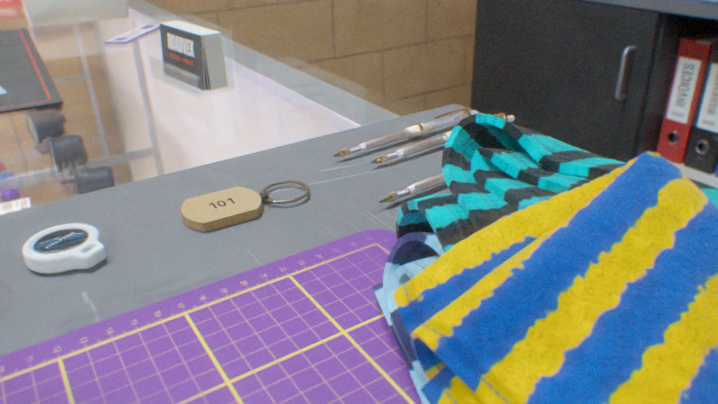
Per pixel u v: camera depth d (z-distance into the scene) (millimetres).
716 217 200
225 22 1817
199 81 557
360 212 342
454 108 507
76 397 213
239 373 223
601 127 1553
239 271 290
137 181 386
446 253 215
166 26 582
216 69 554
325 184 377
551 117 1685
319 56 2042
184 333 244
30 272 293
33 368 227
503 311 180
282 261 291
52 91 564
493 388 173
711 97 1376
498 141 287
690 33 1432
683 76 1418
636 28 1398
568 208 212
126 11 931
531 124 1756
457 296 203
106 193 371
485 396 172
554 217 210
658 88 1445
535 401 168
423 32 2251
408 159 410
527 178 245
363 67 2160
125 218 341
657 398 165
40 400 212
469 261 208
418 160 408
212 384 218
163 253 306
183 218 332
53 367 227
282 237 319
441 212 242
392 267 243
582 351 174
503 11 1729
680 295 186
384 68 2213
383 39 2162
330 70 2087
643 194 202
